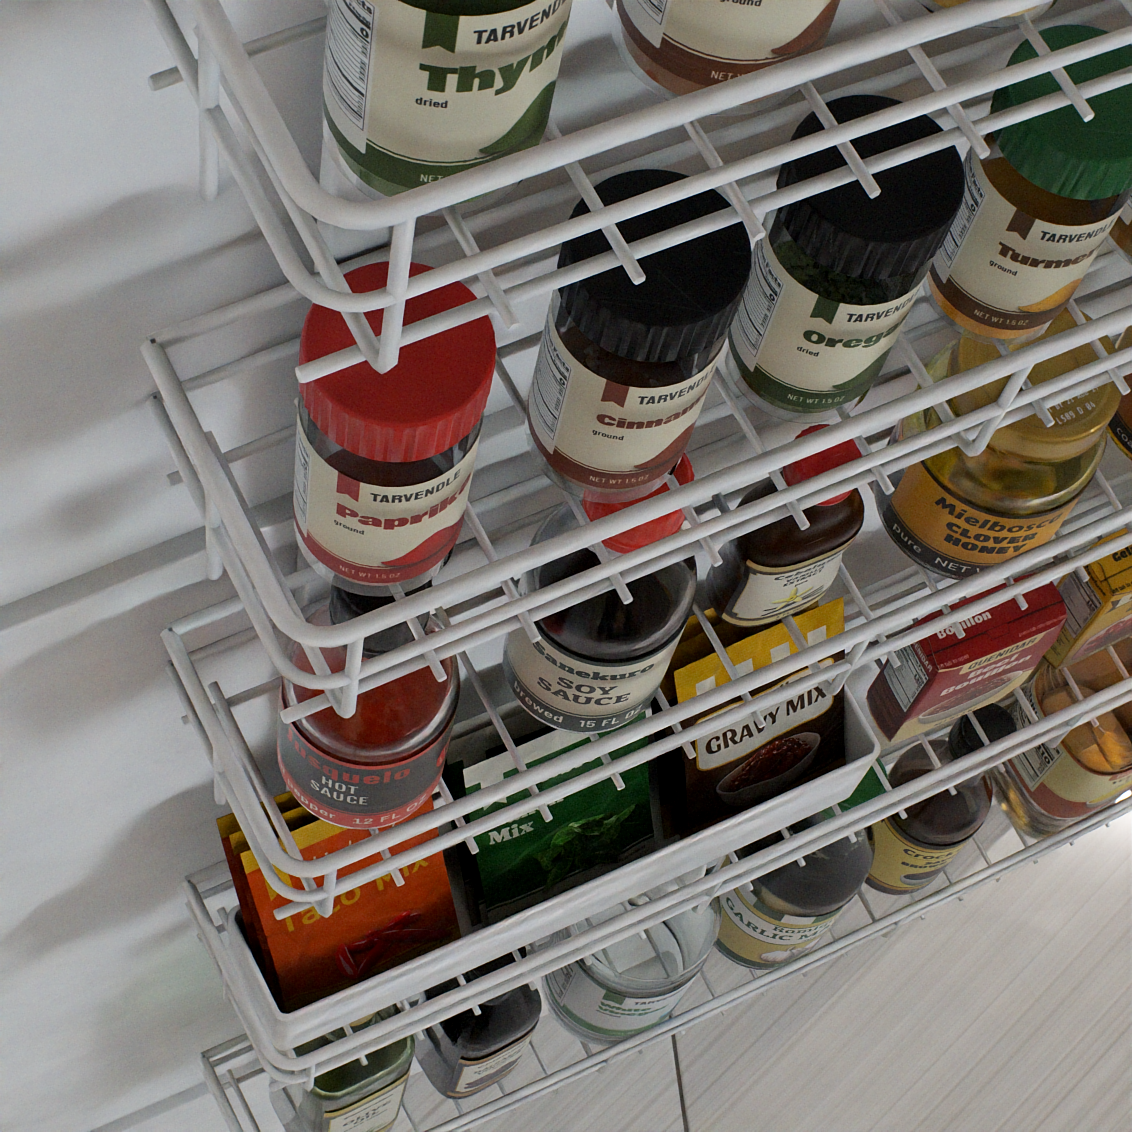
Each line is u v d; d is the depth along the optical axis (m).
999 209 0.664
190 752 0.946
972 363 0.819
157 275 0.638
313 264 0.673
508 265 0.678
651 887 1.131
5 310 0.617
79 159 0.573
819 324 0.651
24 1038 1.236
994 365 0.648
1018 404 0.681
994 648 1.102
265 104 0.429
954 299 0.709
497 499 0.826
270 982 1.067
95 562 0.776
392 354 0.471
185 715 0.852
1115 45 0.498
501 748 1.051
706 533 0.653
